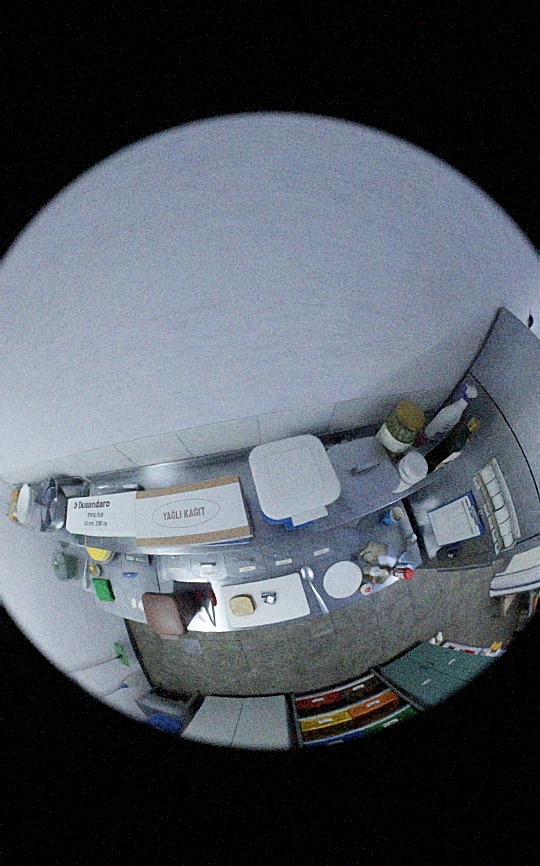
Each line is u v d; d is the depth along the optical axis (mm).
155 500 348
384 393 465
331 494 300
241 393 364
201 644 889
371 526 872
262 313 241
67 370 189
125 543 376
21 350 92
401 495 466
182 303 197
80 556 661
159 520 323
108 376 241
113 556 694
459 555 458
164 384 297
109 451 396
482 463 417
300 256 175
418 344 331
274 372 339
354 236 146
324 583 699
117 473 475
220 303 214
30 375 138
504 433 306
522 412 214
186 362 277
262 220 126
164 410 346
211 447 491
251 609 611
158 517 327
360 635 921
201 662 728
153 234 103
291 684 578
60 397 217
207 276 177
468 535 432
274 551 764
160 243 118
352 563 748
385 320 275
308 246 163
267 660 818
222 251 153
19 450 230
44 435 257
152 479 504
